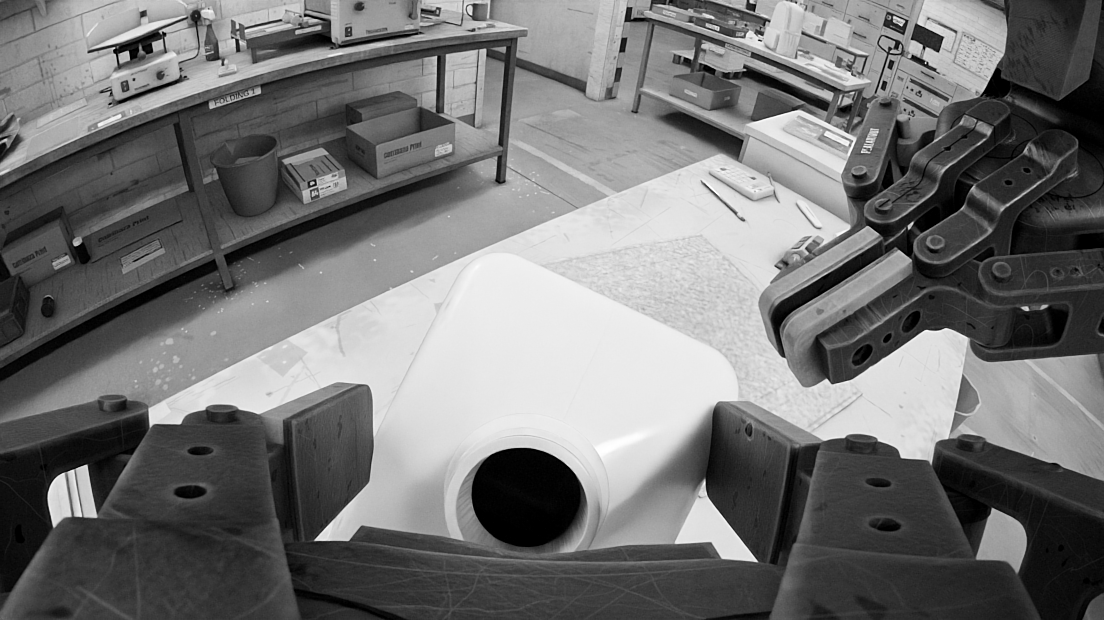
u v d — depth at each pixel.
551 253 0.851
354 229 2.220
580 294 0.114
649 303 0.774
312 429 0.073
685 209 1.028
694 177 1.159
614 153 3.152
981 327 0.086
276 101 2.165
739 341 0.730
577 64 4.056
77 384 1.308
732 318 0.769
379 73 2.506
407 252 2.127
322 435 0.077
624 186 2.808
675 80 3.582
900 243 0.111
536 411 0.097
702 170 1.199
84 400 1.269
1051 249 0.082
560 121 3.487
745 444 0.083
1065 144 0.077
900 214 0.107
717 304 0.792
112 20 1.158
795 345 0.105
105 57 1.377
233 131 2.076
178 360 1.503
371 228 2.238
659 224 0.966
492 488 0.268
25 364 1.292
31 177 0.960
